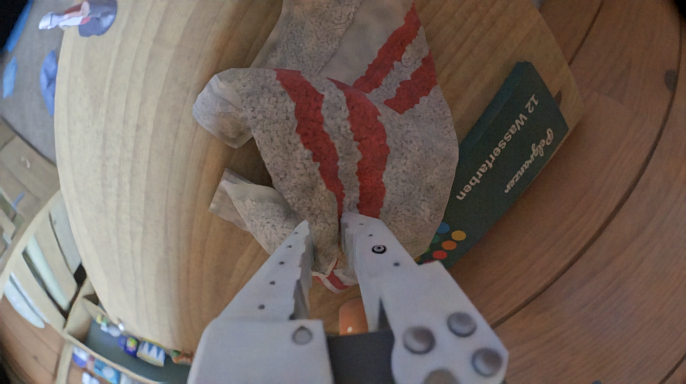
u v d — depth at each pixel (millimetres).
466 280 270
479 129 156
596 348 102
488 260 253
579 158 178
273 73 75
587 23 153
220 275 235
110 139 123
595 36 145
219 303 270
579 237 161
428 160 92
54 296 488
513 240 232
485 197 191
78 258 759
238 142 145
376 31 88
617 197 128
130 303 266
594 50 152
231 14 99
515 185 187
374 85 112
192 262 218
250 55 118
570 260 163
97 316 705
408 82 101
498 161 169
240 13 100
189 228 190
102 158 129
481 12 110
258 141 74
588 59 164
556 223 189
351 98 79
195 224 188
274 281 68
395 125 85
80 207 148
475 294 250
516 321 191
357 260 91
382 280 53
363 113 80
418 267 56
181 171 156
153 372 888
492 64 134
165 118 128
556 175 203
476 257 270
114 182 146
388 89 110
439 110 105
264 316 55
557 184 199
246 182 167
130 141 130
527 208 228
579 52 177
